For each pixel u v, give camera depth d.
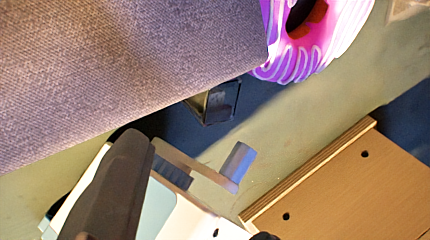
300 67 0.263
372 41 0.352
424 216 0.349
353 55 0.349
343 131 0.414
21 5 0.157
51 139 0.175
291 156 0.388
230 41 0.208
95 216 0.090
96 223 0.088
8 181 0.238
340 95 0.373
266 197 0.398
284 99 0.333
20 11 0.157
